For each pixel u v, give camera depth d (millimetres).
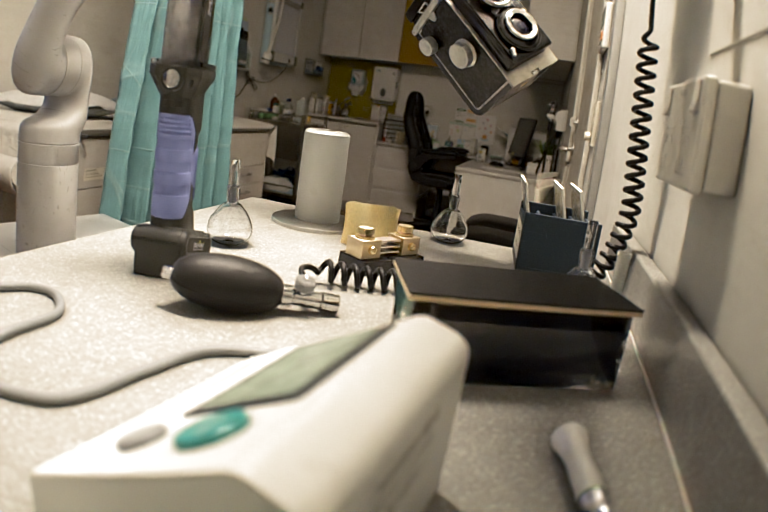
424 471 199
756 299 251
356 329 420
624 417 318
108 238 559
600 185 1081
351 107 5938
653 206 558
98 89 2930
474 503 232
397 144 5288
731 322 280
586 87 2040
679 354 314
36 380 278
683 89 363
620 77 1008
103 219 1050
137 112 1672
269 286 413
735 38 339
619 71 1035
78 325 355
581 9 3315
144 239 465
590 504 217
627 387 360
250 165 3476
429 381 186
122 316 381
